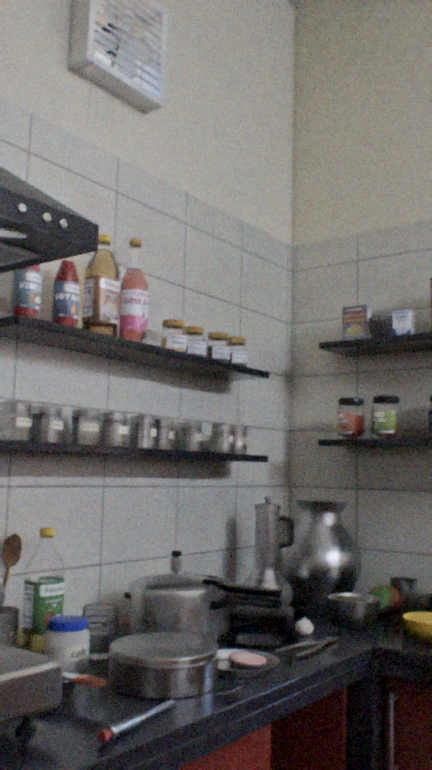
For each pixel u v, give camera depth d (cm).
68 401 178.8
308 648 167.7
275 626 172.3
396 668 167.7
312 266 265.0
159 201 210.6
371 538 239.5
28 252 126.0
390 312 244.4
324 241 263.1
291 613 194.5
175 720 116.9
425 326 236.3
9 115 168.3
